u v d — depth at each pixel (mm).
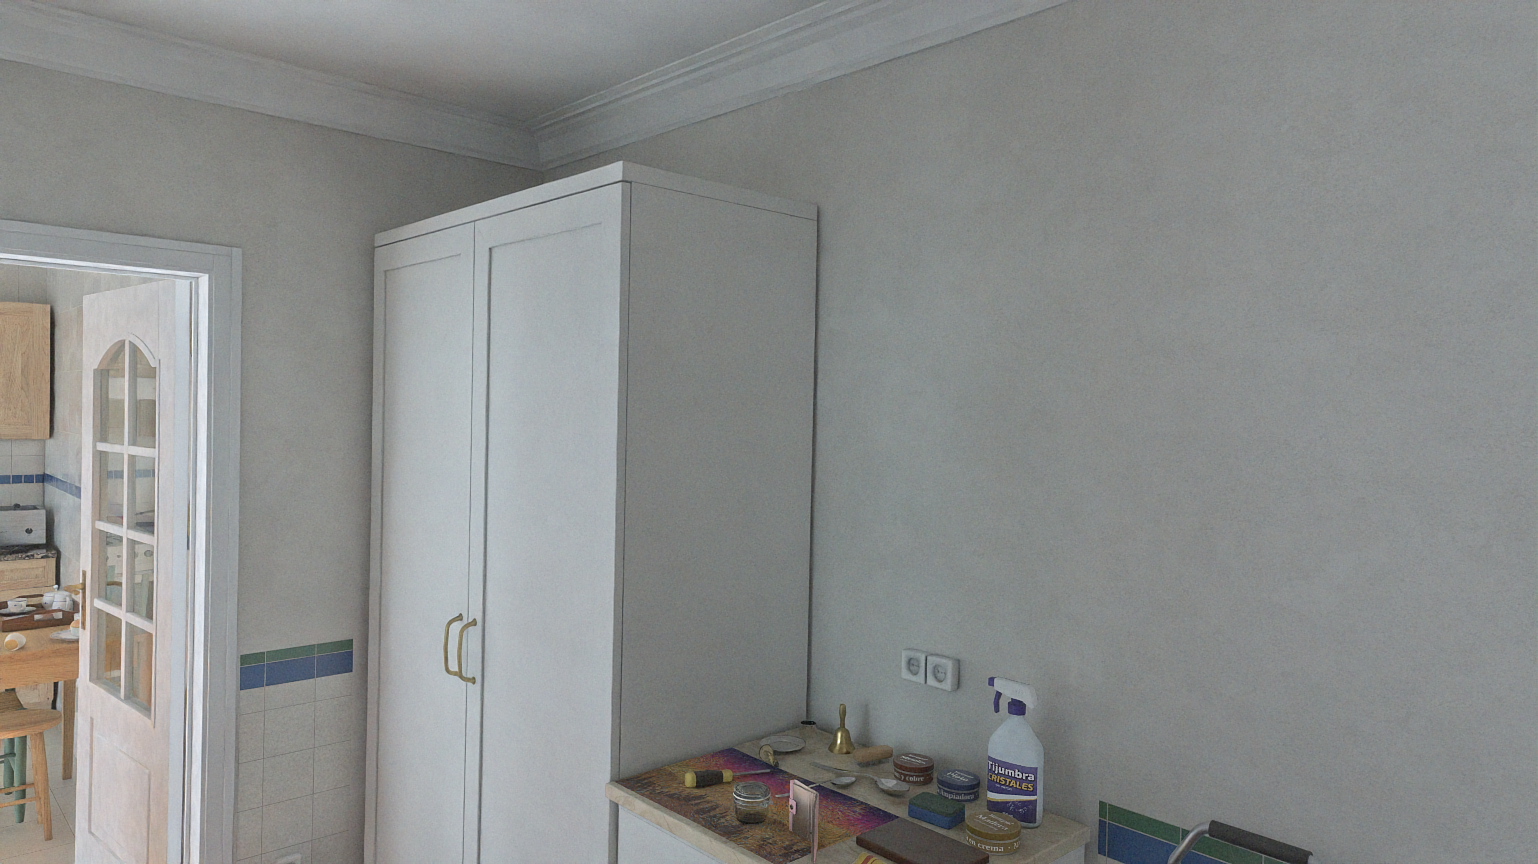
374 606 3002
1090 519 1910
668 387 2135
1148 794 1824
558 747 2230
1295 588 1640
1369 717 1561
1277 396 1661
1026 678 2013
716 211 2213
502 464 2430
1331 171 1604
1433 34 1504
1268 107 1675
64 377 4925
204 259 2731
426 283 2757
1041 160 1992
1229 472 1718
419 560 2785
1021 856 1754
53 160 2508
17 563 4865
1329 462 1603
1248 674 1694
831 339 2419
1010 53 2047
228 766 2805
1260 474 1681
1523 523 1421
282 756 2916
